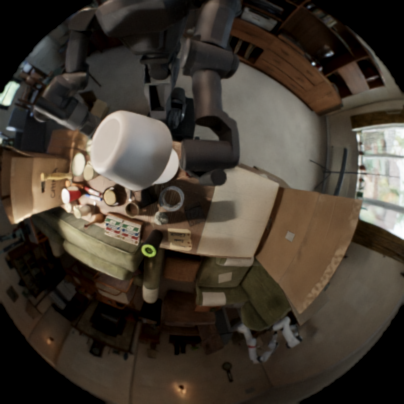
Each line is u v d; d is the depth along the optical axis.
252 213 0.581
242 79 1.069
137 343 0.966
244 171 0.534
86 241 0.451
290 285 0.352
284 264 0.452
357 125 0.564
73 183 0.413
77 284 0.857
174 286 1.511
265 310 0.702
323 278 0.214
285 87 1.130
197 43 0.094
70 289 0.914
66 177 0.376
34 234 0.421
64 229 0.409
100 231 0.565
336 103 0.678
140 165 0.189
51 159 0.254
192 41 0.090
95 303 1.270
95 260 0.445
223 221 0.566
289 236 0.488
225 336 1.142
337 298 0.574
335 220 0.254
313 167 1.478
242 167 0.553
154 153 0.199
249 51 0.738
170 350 1.096
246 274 1.152
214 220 0.559
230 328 1.101
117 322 1.098
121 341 0.775
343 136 1.010
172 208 0.499
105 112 0.900
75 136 0.367
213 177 0.209
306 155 1.414
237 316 2.022
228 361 0.909
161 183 0.517
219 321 1.495
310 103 1.098
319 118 1.331
